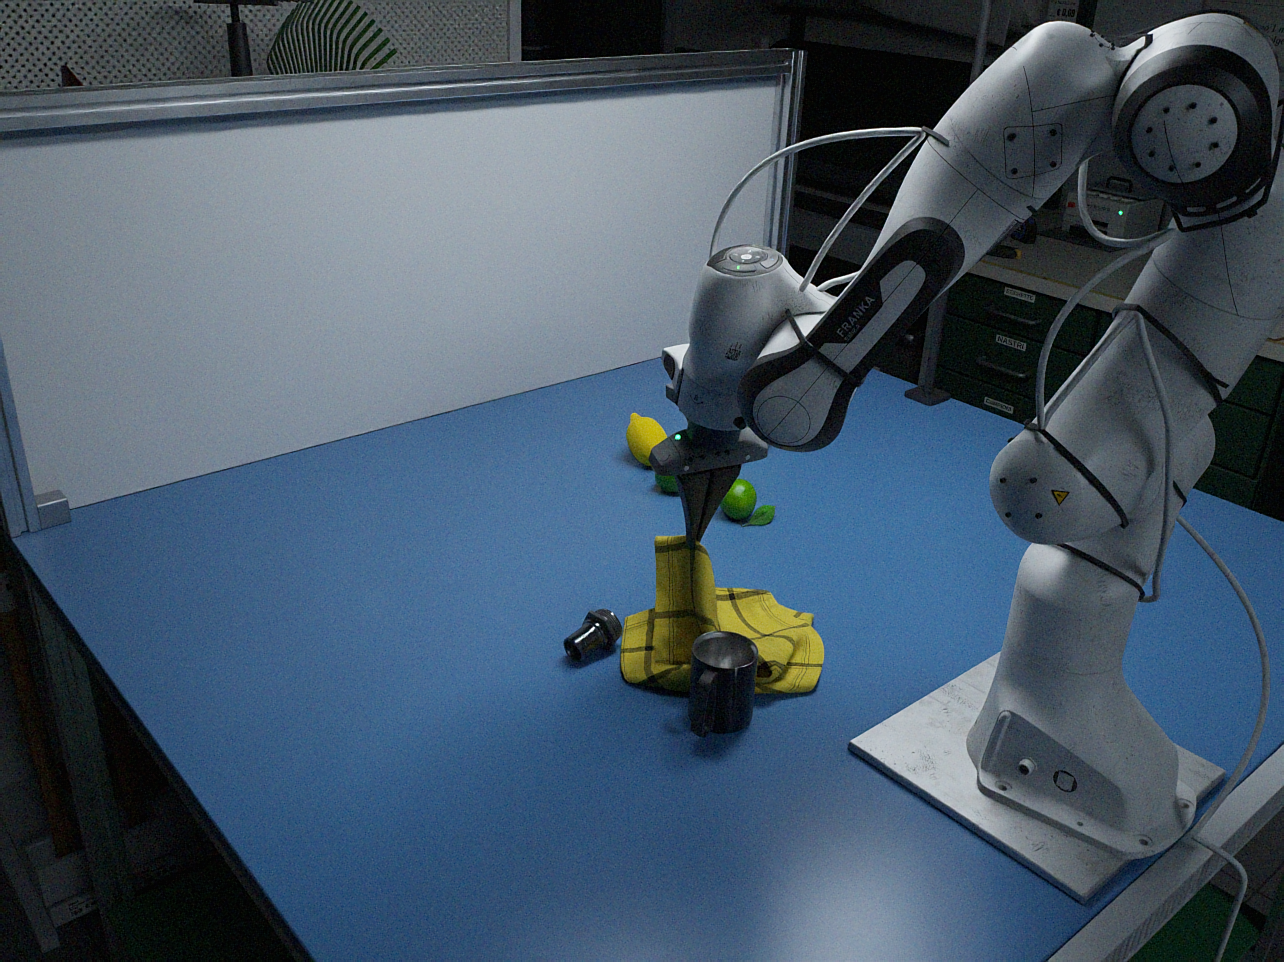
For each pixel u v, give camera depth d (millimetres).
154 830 2158
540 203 1959
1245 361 926
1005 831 1097
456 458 1821
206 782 1132
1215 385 928
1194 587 1546
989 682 1314
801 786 1161
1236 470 2657
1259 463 2668
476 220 1888
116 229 1529
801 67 2188
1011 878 1058
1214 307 893
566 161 1963
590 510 1680
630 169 2059
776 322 1113
